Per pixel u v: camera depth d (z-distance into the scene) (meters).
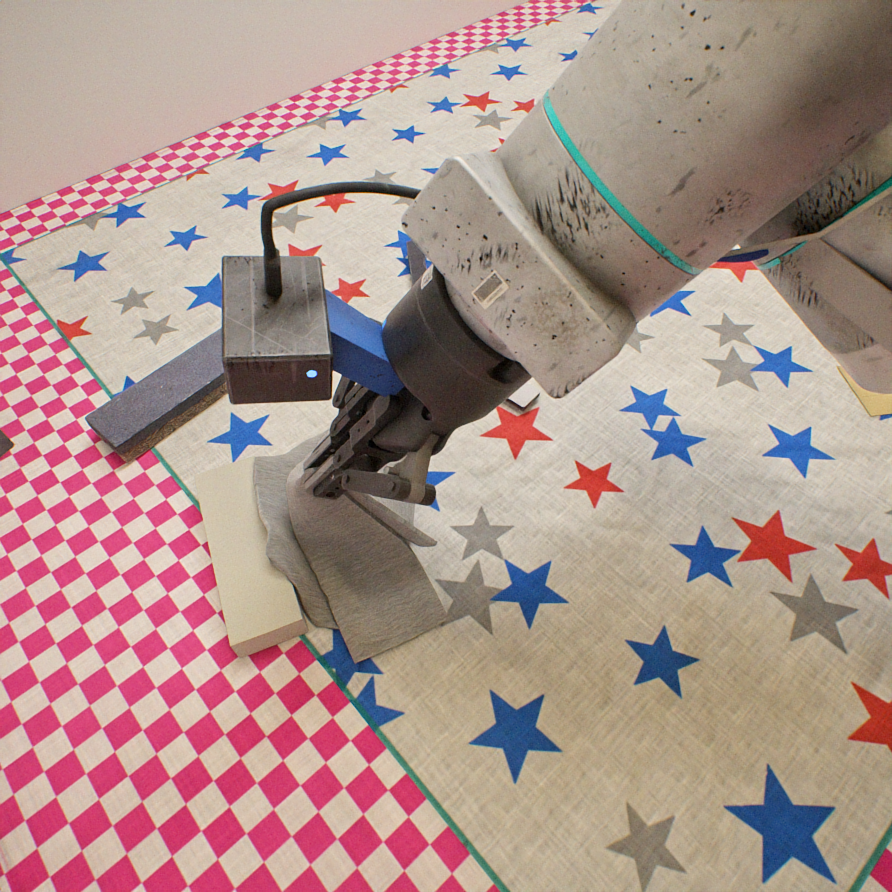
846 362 0.329
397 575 0.461
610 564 0.480
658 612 0.457
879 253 0.282
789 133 0.209
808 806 0.382
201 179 0.815
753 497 0.511
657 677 0.430
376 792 0.394
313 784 0.398
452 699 0.425
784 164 0.218
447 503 0.516
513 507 0.512
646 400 0.575
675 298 0.655
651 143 0.219
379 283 0.683
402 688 0.430
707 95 0.207
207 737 0.416
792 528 0.494
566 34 1.044
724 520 0.500
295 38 0.898
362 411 0.380
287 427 0.568
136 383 0.570
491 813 0.385
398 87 0.950
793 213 0.292
